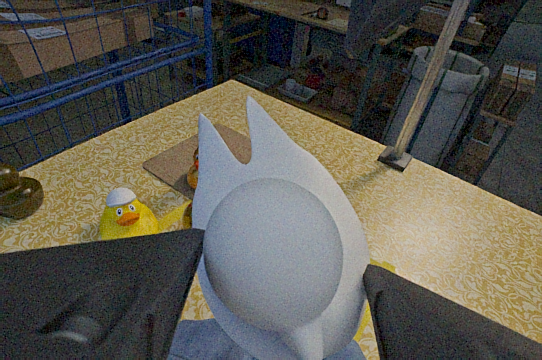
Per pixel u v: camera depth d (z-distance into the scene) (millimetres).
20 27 796
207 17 1028
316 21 1911
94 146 632
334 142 729
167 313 57
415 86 1861
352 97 2247
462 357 51
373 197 601
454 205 607
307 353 73
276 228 68
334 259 73
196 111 770
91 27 838
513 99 1547
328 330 90
